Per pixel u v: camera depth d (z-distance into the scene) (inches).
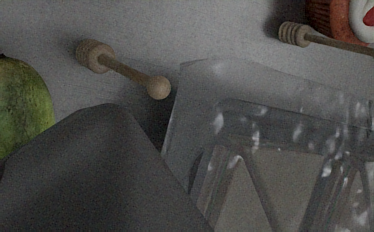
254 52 15.87
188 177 13.13
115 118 2.61
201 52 14.70
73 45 12.38
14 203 2.27
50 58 12.14
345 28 15.12
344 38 15.40
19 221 2.04
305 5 16.48
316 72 17.90
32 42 11.74
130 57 13.42
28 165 2.76
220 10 14.61
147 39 13.54
